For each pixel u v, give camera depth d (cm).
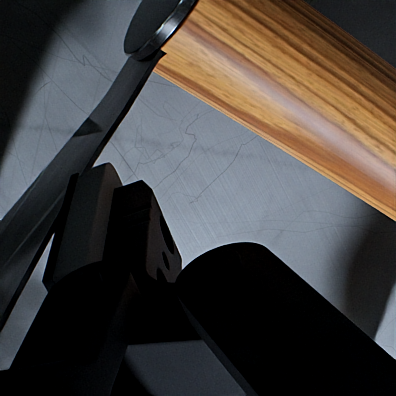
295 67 14.3
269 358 8.3
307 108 14.9
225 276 9.6
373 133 15.5
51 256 11.6
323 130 15.2
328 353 8.2
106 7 15.8
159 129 17.4
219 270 9.6
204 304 9.4
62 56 15.8
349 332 8.3
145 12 14.5
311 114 15.0
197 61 13.8
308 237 19.9
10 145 16.2
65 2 15.4
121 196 13.4
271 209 19.2
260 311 9.0
